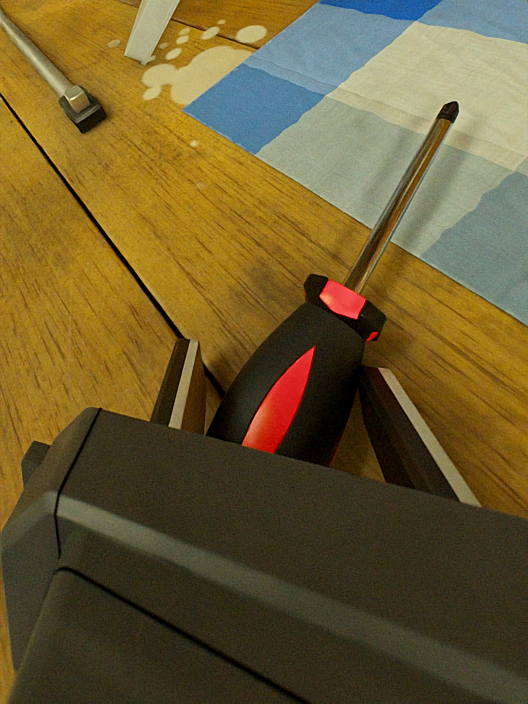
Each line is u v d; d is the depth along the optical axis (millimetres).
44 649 52
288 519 61
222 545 59
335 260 152
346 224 159
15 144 300
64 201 236
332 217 163
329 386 109
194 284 169
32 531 71
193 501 66
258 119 214
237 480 69
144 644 51
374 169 168
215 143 217
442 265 135
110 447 79
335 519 61
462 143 160
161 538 61
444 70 186
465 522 58
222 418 115
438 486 74
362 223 156
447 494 72
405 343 126
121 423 85
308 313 125
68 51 368
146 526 63
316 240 160
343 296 122
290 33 250
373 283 141
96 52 344
